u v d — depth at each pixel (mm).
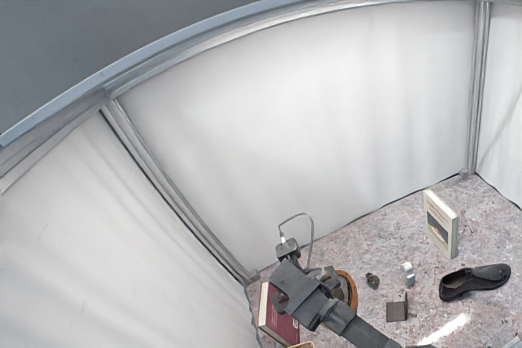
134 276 352
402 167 1181
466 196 1333
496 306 998
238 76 526
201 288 630
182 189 615
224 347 619
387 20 656
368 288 1026
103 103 270
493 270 1024
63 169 196
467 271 954
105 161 310
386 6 616
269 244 1004
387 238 1168
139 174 452
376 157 1060
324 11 506
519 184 1222
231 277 919
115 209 332
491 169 1318
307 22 531
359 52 694
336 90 754
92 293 231
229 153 663
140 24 280
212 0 360
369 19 626
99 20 206
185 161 573
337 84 740
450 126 1166
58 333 148
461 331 941
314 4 476
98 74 146
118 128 349
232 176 719
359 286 1030
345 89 768
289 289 388
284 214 968
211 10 377
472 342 919
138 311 331
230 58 475
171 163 541
